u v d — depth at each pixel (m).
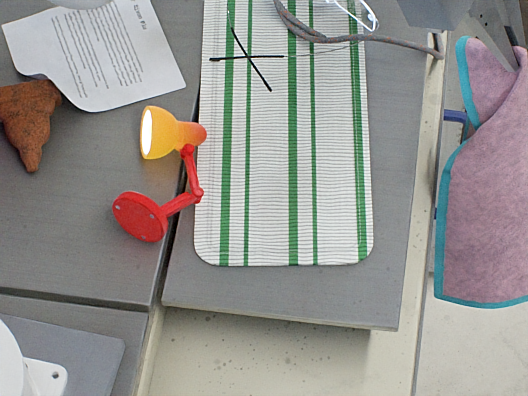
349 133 1.031
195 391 0.973
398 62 1.071
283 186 1.006
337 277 0.965
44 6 1.116
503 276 1.102
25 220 0.999
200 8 1.108
